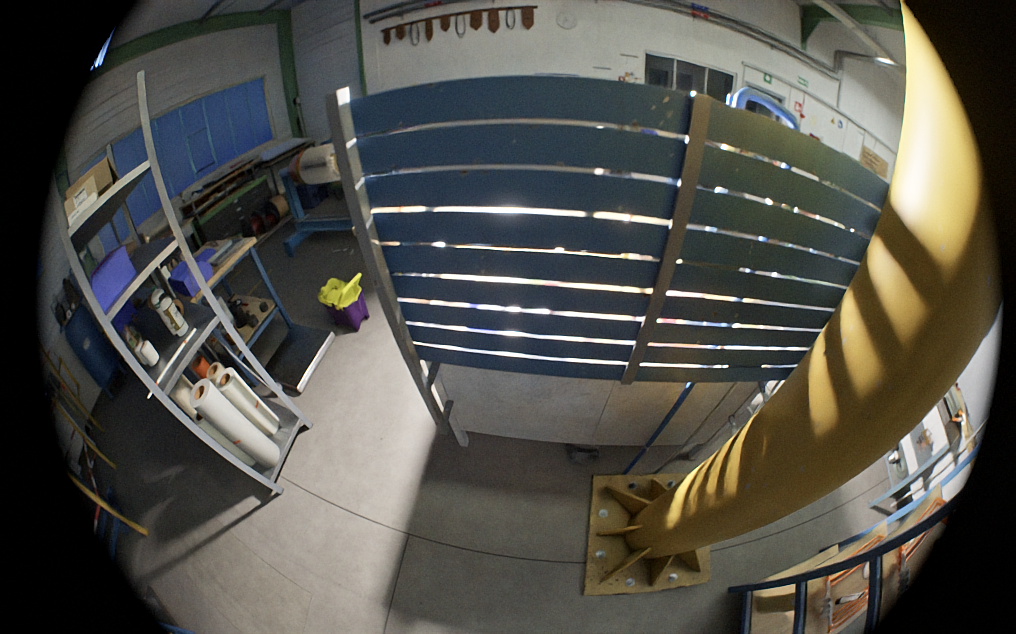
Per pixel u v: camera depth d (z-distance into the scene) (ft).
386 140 1.484
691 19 9.418
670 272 1.741
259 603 1.754
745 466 1.417
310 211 13.202
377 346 6.410
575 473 4.315
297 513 3.385
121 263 1.194
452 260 1.970
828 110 9.421
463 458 4.553
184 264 3.710
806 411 0.998
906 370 0.422
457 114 1.365
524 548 3.411
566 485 4.168
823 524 2.419
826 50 6.824
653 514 2.702
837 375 0.823
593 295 1.989
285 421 4.369
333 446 4.512
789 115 1.021
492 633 2.345
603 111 1.262
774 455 1.170
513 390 3.353
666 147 1.312
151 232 6.187
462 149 1.490
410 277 2.117
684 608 2.294
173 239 1.974
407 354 2.490
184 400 2.567
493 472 4.373
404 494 4.002
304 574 2.561
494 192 1.632
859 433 0.638
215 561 1.943
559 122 1.347
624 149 1.367
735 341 2.060
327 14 10.593
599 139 1.359
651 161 1.378
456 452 4.633
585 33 11.373
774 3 6.599
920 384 0.344
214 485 3.194
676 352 2.224
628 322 2.094
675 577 2.633
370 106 1.351
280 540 2.895
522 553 3.351
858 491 2.475
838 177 1.061
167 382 1.827
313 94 14.376
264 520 3.077
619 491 3.697
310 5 9.830
